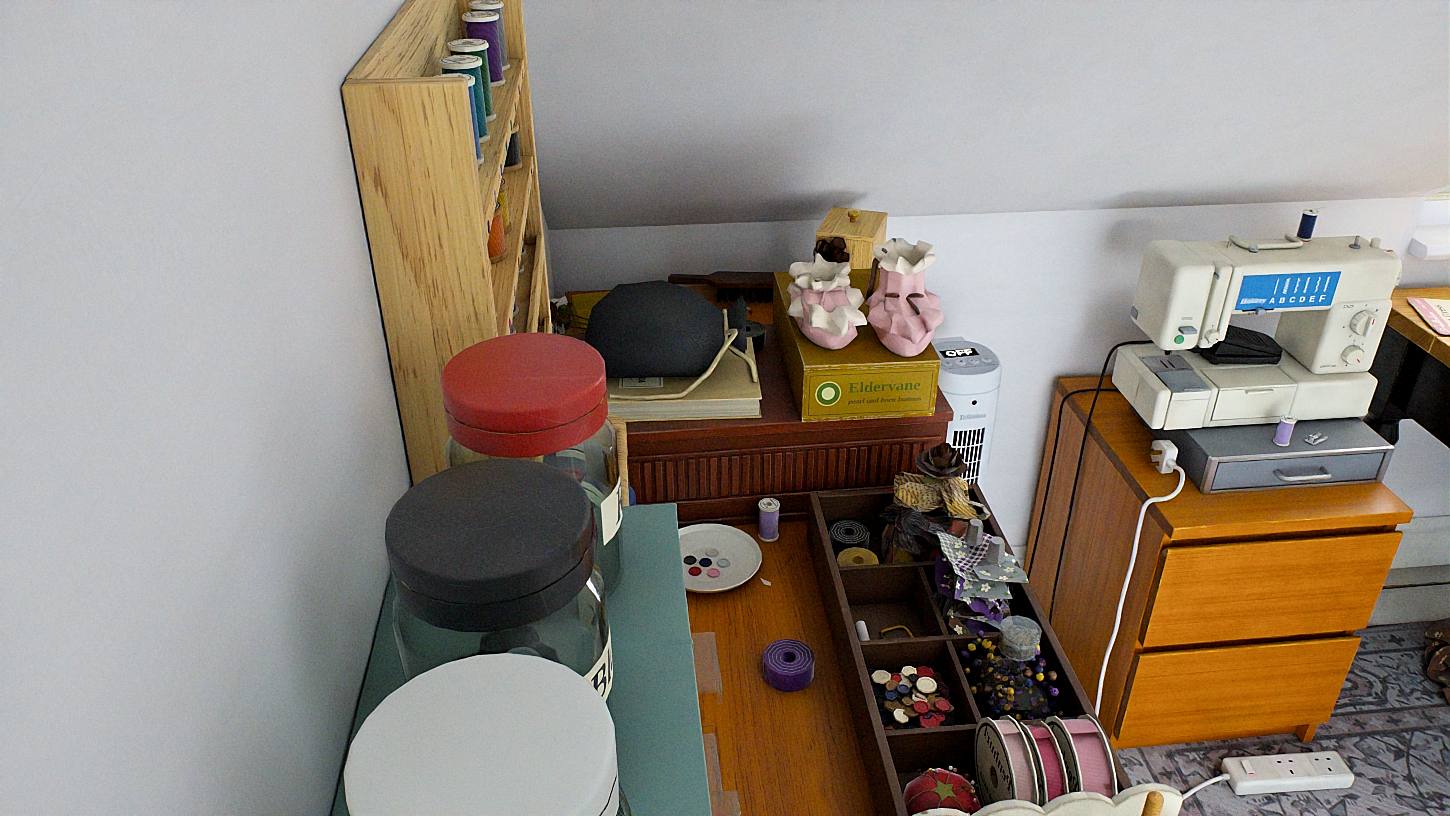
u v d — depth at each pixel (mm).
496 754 262
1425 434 2265
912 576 1127
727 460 1221
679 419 1206
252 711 310
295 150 383
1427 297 1977
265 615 326
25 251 205
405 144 464
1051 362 2064
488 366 433
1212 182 1775
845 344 1199
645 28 1050
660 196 1649
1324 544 1706
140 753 240
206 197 297
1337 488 1744
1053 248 1940
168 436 264
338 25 455
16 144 203
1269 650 1817
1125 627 1831
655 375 1201
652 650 449
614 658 445
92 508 225
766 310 1777
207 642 281
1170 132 1490
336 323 426
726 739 989
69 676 212
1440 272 2063
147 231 258
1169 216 1935
